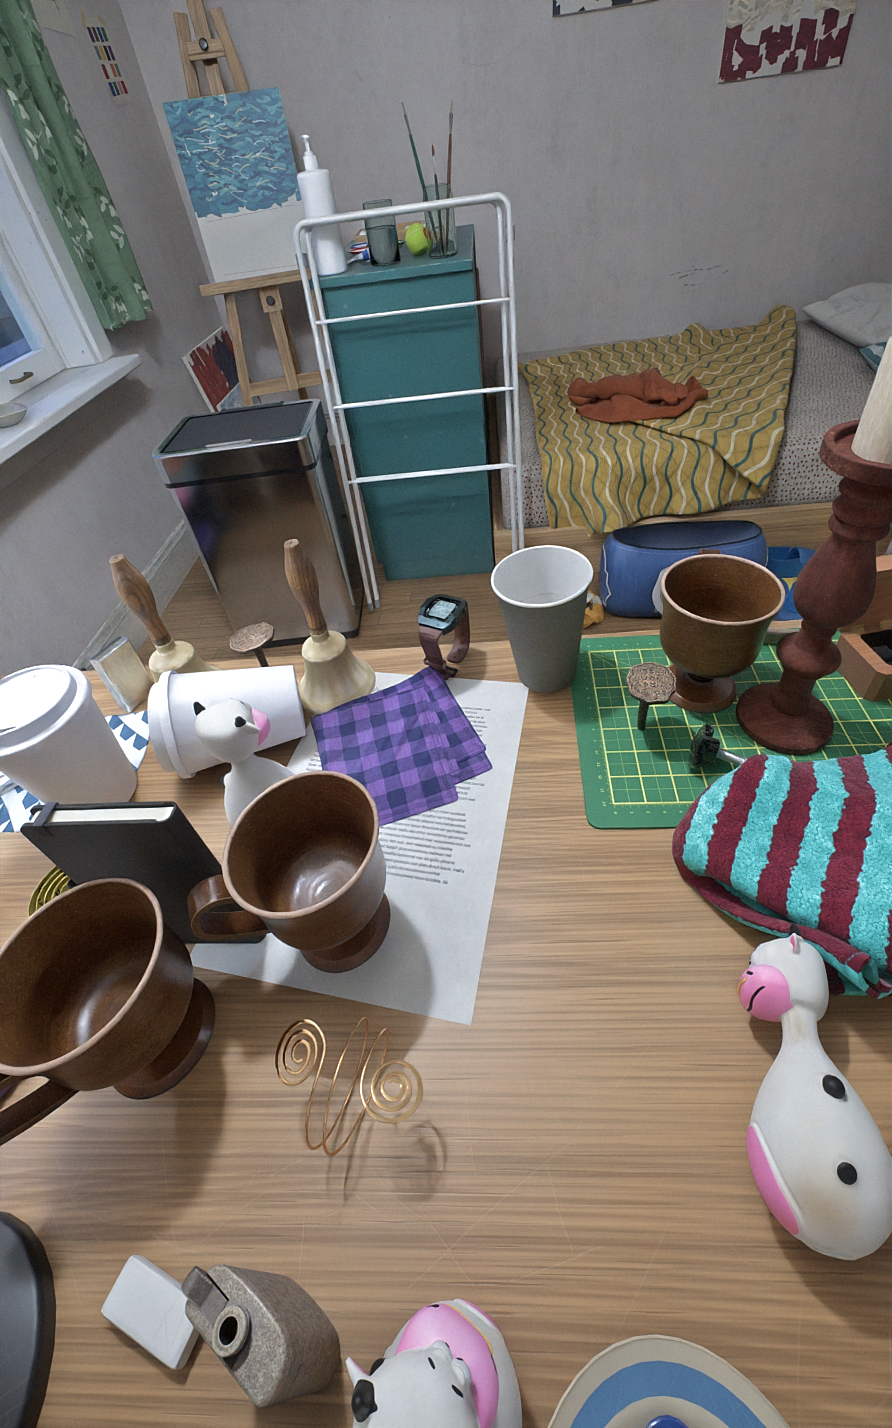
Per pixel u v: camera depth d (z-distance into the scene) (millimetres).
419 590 2043
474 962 380
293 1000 376
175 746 465
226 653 1901
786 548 1849
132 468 2012
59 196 1623
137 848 325
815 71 2167
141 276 1963
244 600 1765
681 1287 267
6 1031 292
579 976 368
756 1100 284
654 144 2309
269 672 508
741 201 2421
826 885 339
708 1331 257
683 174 2368
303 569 487
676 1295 266
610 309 2688
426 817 464
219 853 461
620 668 560
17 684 449
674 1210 286
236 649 560
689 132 2284
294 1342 220
